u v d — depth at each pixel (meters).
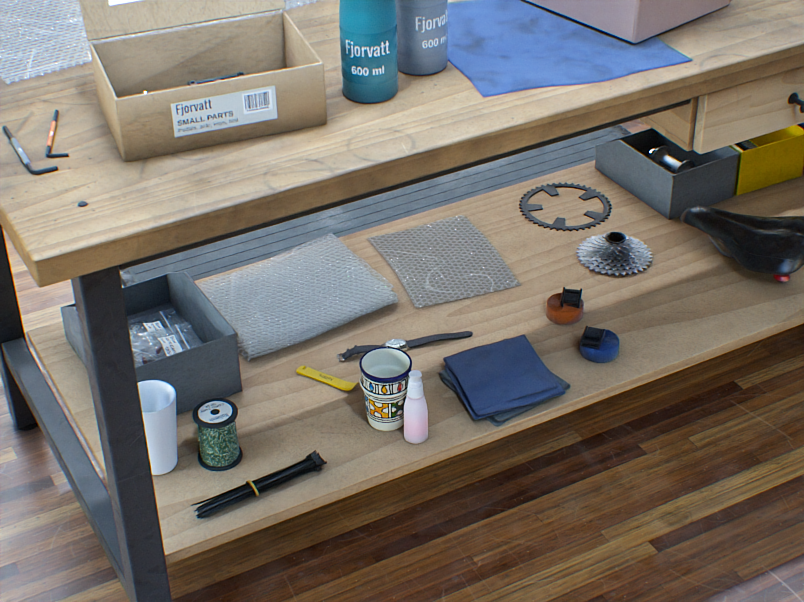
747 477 2.519
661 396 2.708
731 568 2.340
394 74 1.843
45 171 1.712
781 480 2.511
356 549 2.391
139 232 1.609
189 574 2.351
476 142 1.782
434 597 2.300
